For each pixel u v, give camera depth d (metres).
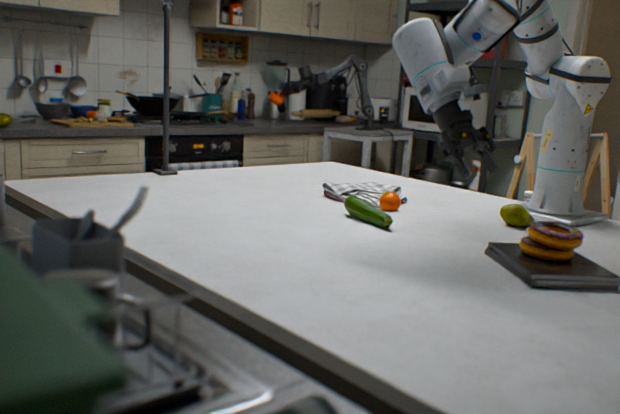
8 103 3.535
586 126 1.827
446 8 4.043
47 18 3.581
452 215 1.859
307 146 4.144
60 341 0.324
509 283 1.273
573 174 1.847
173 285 1.253
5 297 0.377
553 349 0.974
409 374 0.863
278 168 2.519
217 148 3.691
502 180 4.311
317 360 0.938
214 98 4.127
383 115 4.652
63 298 0.397
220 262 1.292
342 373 0.900
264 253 1.372
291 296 1.125
